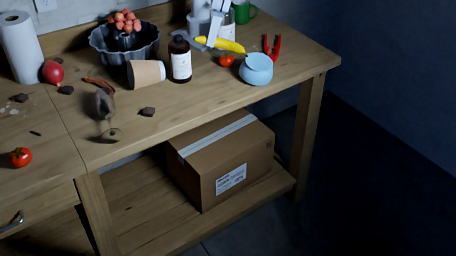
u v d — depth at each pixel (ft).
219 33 4.875
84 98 4.428
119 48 4.963
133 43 4.991
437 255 6.046
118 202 6.078
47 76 4.510
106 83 4.610
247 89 4.556
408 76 7.370
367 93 8.364
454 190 7.021
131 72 4.638
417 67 7.145
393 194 6.954
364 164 7.509
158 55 5.138
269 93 4.640
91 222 4.271
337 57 5.094
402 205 6.771
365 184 7.131
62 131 4.003
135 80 4.355
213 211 5.946
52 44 5.067
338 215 6.614
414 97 7.415
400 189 7.041
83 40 5.272
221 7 4.069
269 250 6.116
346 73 8.681
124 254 5.410
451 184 7.128
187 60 4.491
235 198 6.134
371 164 7.509
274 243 6.209
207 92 4.512
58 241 5.556
